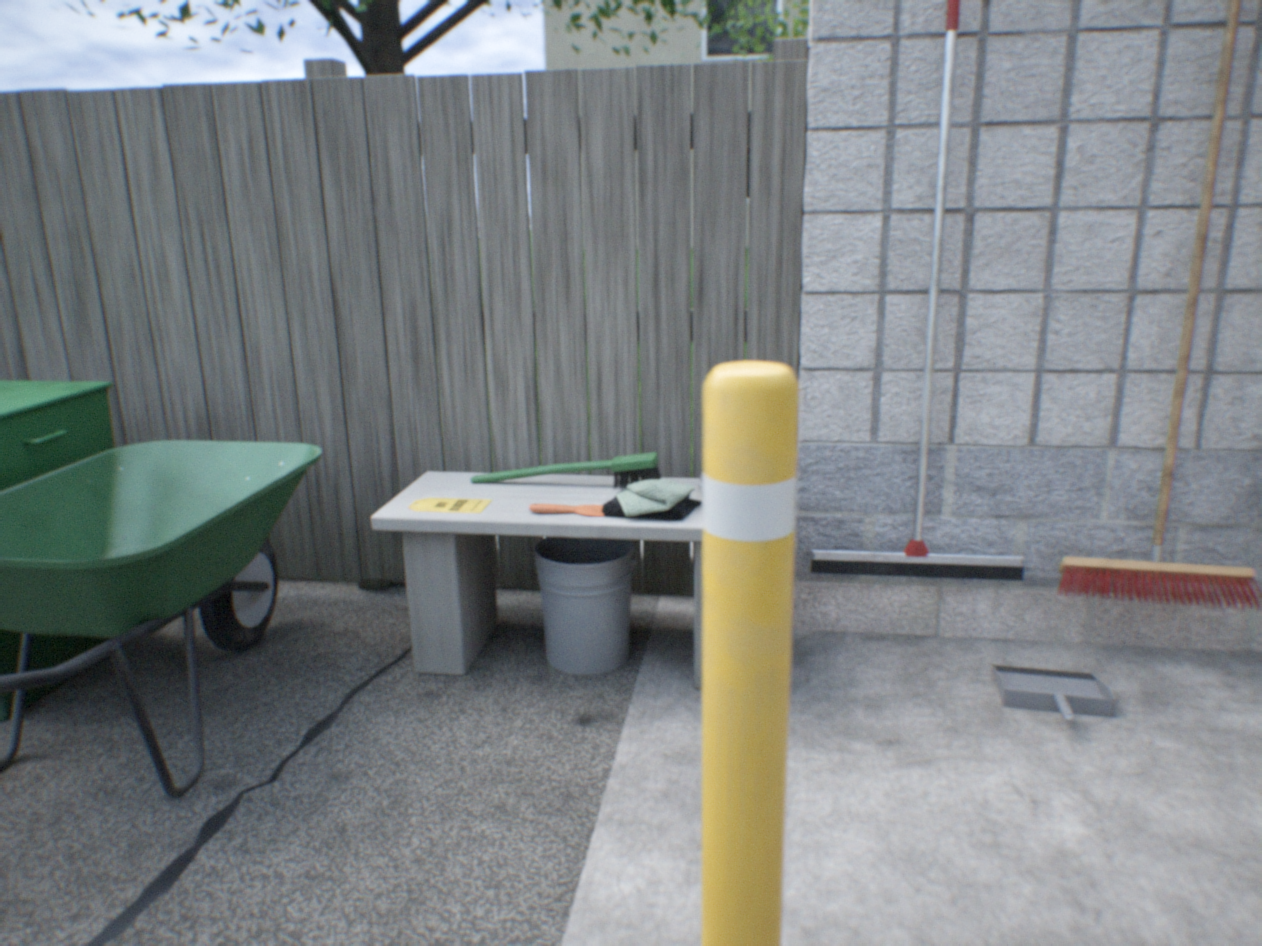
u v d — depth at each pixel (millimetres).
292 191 2651
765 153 2438
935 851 1781
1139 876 1707
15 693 2119
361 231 2652
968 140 2289
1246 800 1912
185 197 2700
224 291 2762
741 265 2525
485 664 2528
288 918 1645
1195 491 2433
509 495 2475
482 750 2135
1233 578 2378
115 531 2414
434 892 1700
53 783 2042
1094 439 2433
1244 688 2336
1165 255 2289
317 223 2665
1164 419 2393
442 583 2400
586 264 2585
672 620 2768
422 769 2068
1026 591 2575
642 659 2539
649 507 2245
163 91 2625
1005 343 2401
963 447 2496
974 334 2406
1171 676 2400
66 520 2293
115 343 2862
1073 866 1735
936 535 2561
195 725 2054
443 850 1809
